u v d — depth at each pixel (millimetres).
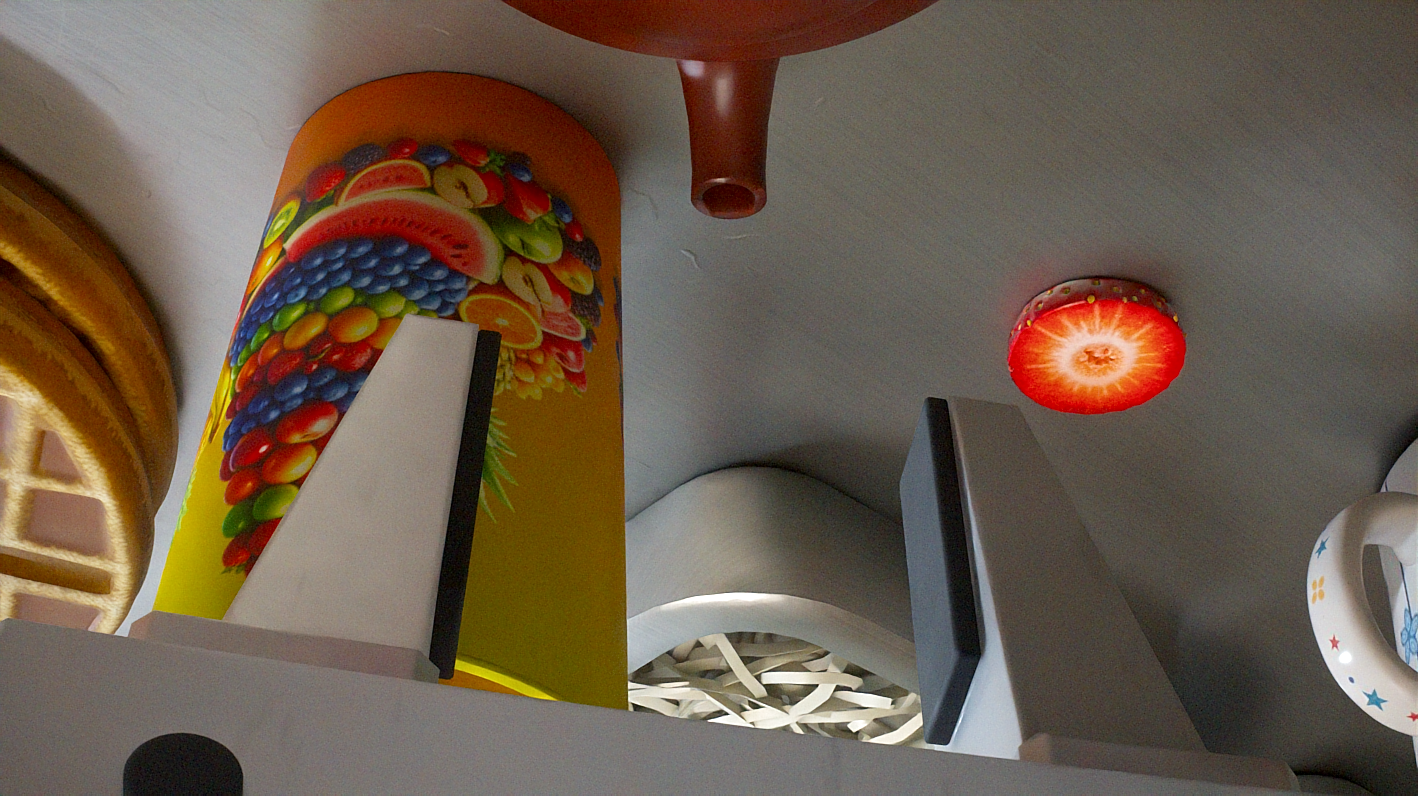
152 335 431
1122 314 419
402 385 170
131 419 431
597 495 344
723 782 113
